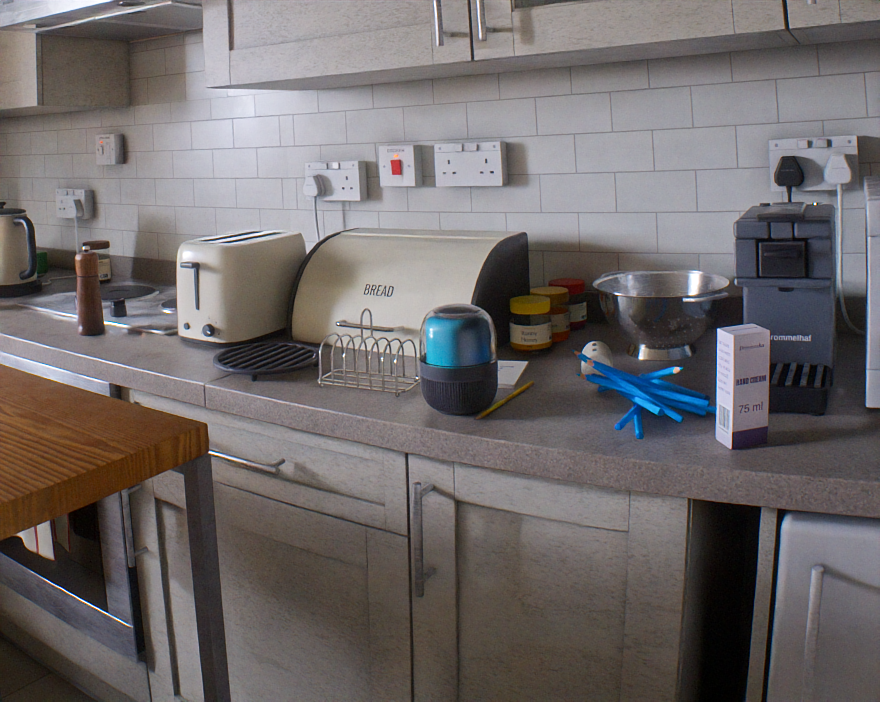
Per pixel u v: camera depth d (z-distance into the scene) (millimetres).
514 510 948
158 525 1353
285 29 1534
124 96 2248
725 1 1050
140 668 1383
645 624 833
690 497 782
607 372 970
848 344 1117
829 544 703
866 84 1179
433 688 1002
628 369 1151
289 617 1172
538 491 930
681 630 813
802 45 1245
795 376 957
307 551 1154
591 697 871
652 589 833
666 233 1381
